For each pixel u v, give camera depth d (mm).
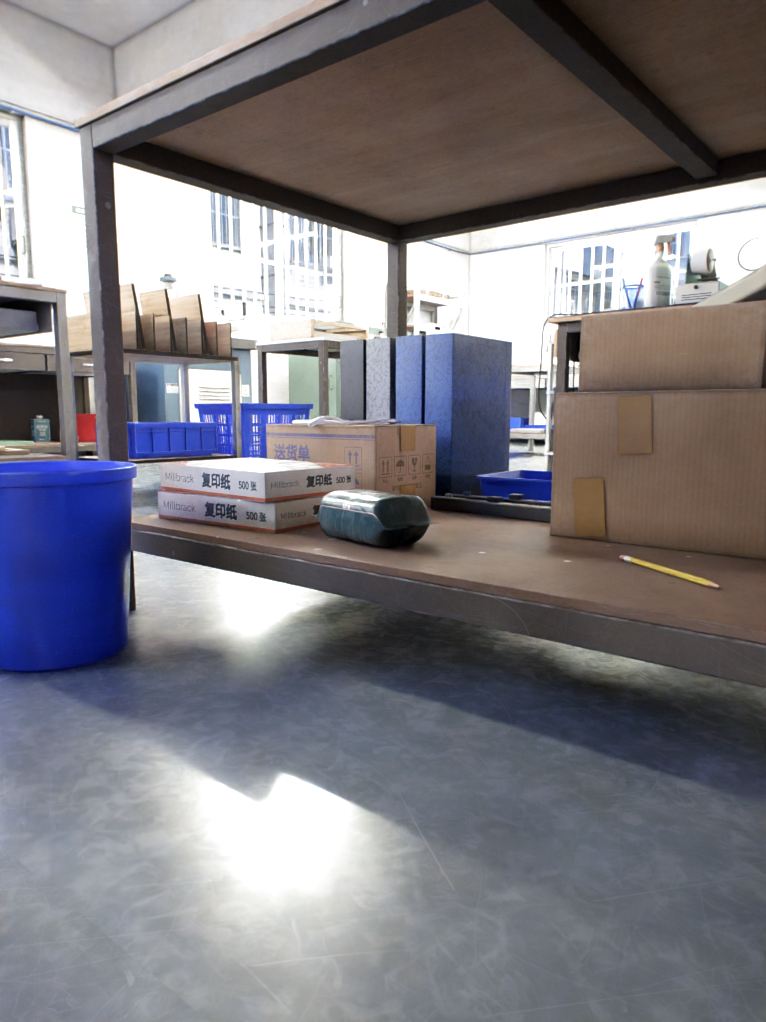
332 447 1400
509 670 1047
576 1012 452
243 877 582
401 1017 448
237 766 763
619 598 753
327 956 498
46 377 5342
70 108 5344
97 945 508
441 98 1114
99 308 1259
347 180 1506
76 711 903
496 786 723
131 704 925
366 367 1651
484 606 822
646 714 896
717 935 519
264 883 574
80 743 816
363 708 912
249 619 1303
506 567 903
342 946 507
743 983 476
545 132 1249
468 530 1186
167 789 717
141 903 551
